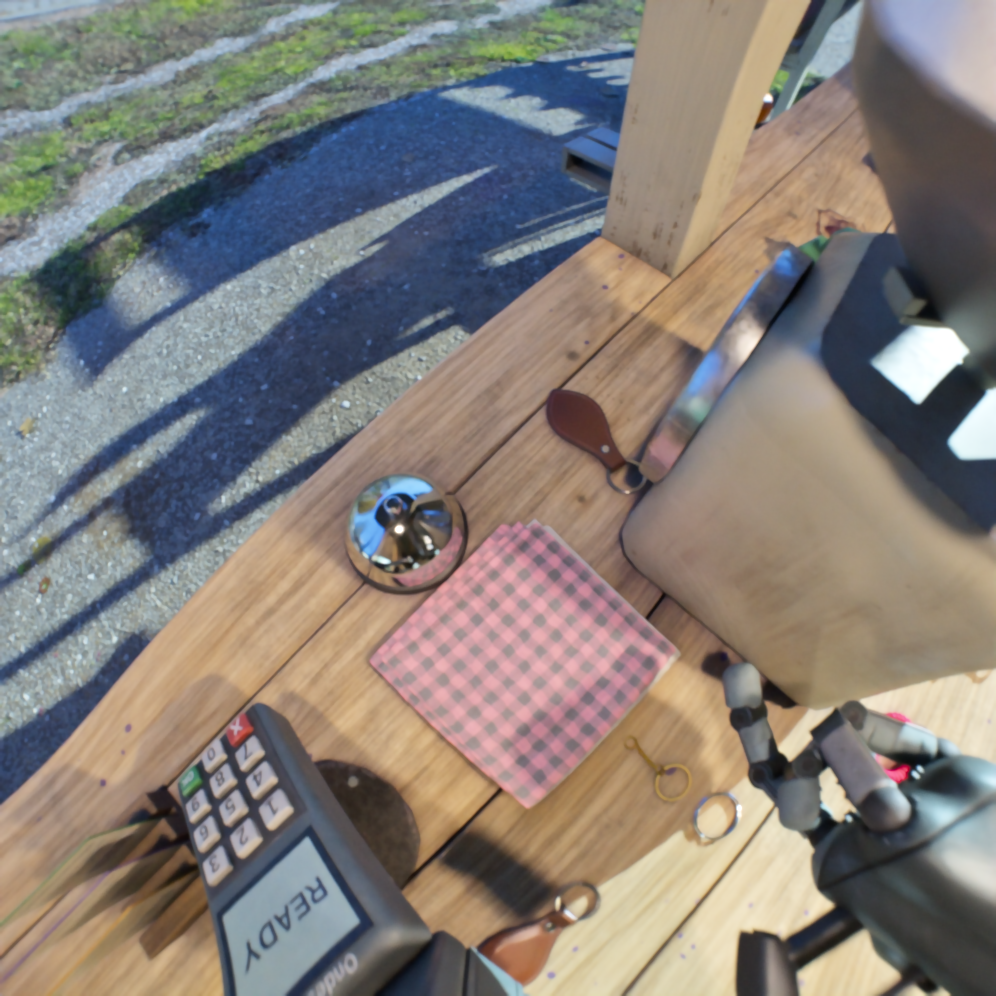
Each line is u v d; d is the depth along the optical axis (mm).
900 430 166
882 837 149
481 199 1843
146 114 2406
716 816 299
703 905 274
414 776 315
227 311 1638
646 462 293
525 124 2109
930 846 138
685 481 256
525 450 404
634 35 2760
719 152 342
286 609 357
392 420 414
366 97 2288
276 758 235
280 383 1511
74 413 1497
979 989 134
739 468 215
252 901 175
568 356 438
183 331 1612
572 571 359
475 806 307
